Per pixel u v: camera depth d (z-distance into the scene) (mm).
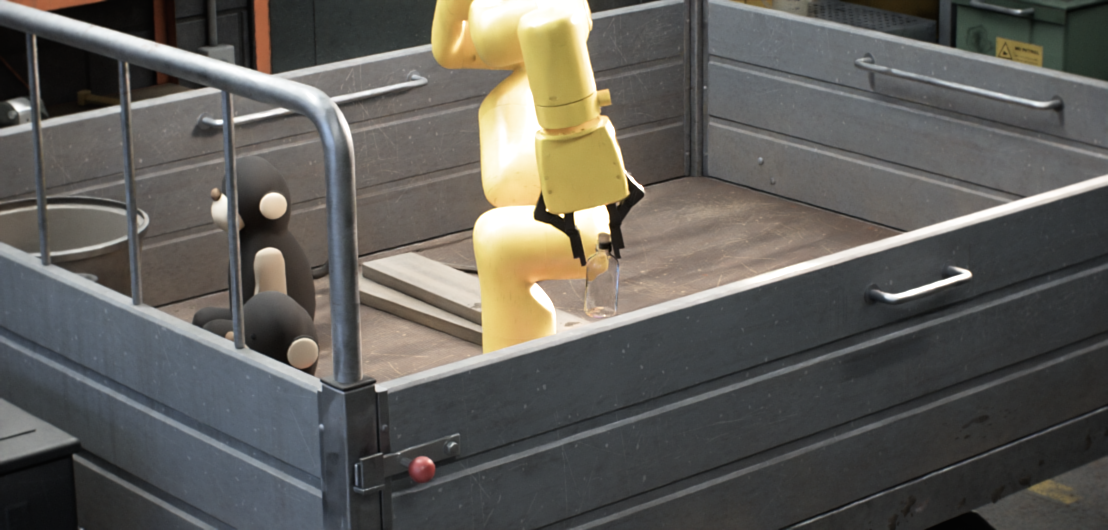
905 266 3231
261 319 3138
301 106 2665
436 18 3468
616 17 4538
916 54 4276
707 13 4635
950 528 3644
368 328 3946
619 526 3007
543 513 2925
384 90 4196
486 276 3396
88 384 3136
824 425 3198
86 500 3202
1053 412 3497
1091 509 4652
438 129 4339
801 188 4548
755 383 3101
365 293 4045
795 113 4521
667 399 3017
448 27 3431
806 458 3190
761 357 3098
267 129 4116
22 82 5579
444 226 4393
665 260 4249
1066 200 3413
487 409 2837
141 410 3048
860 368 3218
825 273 3138
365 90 4224
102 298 3067
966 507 3419
